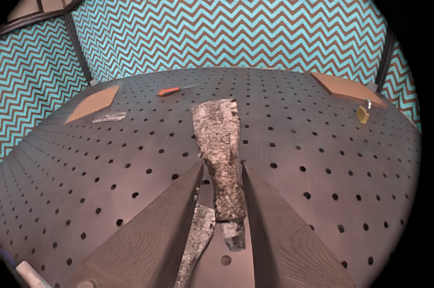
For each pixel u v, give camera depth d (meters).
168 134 0.323
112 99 0.563
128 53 0.762
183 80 0.586
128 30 0.656
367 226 0.107
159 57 0.740
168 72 0.730
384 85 0.340
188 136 0.308
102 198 0.218
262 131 0.288
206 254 0.145
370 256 0.077
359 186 0.153
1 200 0.211
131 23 0.621
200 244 0.144
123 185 0.235
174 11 0.547
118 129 0.374
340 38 0.378
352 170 0.177
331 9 0.318
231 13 0.502
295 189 0.185
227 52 0.625
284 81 0.477
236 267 0.128
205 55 0.676
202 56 0.681
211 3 0.490
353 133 0.237
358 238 0.102
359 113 0.267
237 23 0.528
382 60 0.297
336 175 0.181
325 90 0.405
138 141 0.321
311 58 0.500
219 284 0.117
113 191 0.227
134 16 0.590
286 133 0.274
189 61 0.708
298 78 0.497
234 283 0.115
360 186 0.152
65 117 0.560
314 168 0.202
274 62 0.591
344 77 0.468
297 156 0.227
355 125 0.254
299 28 0.433
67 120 0.513
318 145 0.235
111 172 0.261
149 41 0.682
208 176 0.229
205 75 0.599
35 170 0.298
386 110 0.276
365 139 0.216
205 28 0.583
